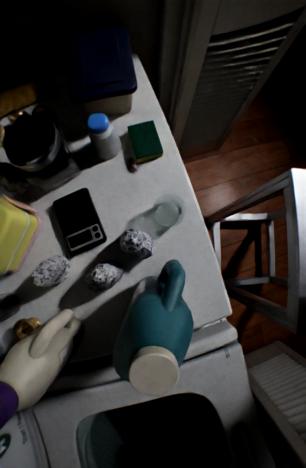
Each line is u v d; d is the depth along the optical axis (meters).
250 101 0.865
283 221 1.395
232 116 0.976
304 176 0.491
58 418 0.424
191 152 1.320
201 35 0.457
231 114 0.969
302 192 0.488
